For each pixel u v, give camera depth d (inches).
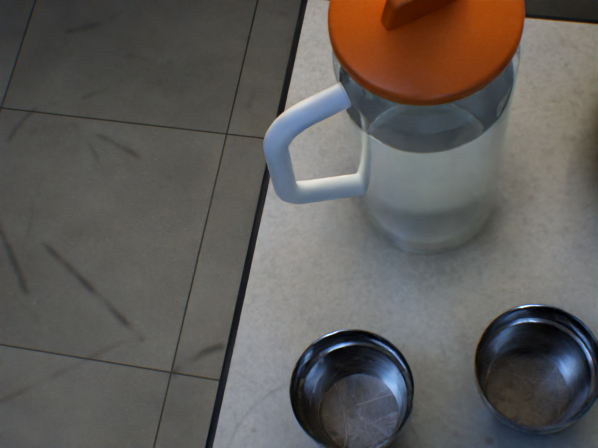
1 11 68.71
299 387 23.99
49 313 60.19
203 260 60.13
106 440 56.93
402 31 18.89
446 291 26.57
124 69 65.72
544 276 26.37
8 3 68.87
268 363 26.49
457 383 25.66
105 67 65.97
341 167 28.26
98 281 60.53
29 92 66.04
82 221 62.12
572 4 63.13
